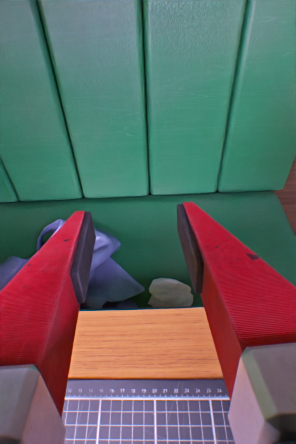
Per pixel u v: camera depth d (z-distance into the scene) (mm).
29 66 559
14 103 610
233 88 601
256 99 604
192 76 573
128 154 697
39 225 759
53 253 76
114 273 646
